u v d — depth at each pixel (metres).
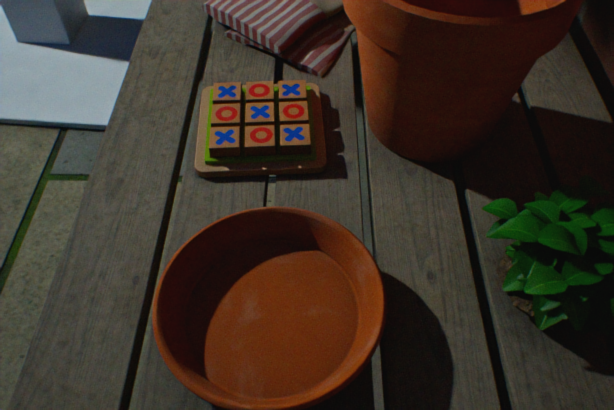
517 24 0.338
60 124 0.881
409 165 0.471
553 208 0.370
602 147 0.485
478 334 0.372
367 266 0.375
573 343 0.368
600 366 0.358
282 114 0.480
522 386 0.350
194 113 0.910
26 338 0.657
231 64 0.558
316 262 0.399
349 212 0.438
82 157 0.846
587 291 0.334
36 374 0.354
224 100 0.491
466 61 0.358
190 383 0.320
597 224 0.365
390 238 0.422
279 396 0.337
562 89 0.535
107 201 0.444
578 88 0.536
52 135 0.876
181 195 0.449
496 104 0.418
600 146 0.486
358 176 0.462
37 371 0.355
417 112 0.420
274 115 0.483
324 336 0.362
